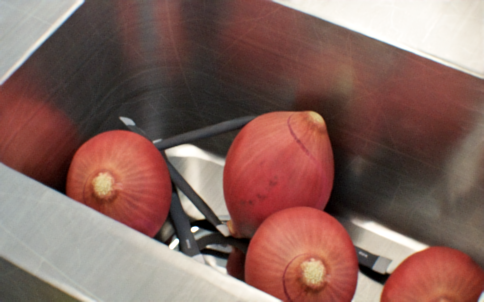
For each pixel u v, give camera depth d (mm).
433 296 669
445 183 761
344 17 750
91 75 808
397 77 742
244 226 779
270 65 797
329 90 779
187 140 814
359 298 770
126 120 847
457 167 749
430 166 761
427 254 695
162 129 869
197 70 838
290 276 700
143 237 636
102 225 644
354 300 769
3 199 663
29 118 763
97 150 771
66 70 784
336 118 787
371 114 768
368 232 808
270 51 791
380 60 743
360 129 780
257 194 757
